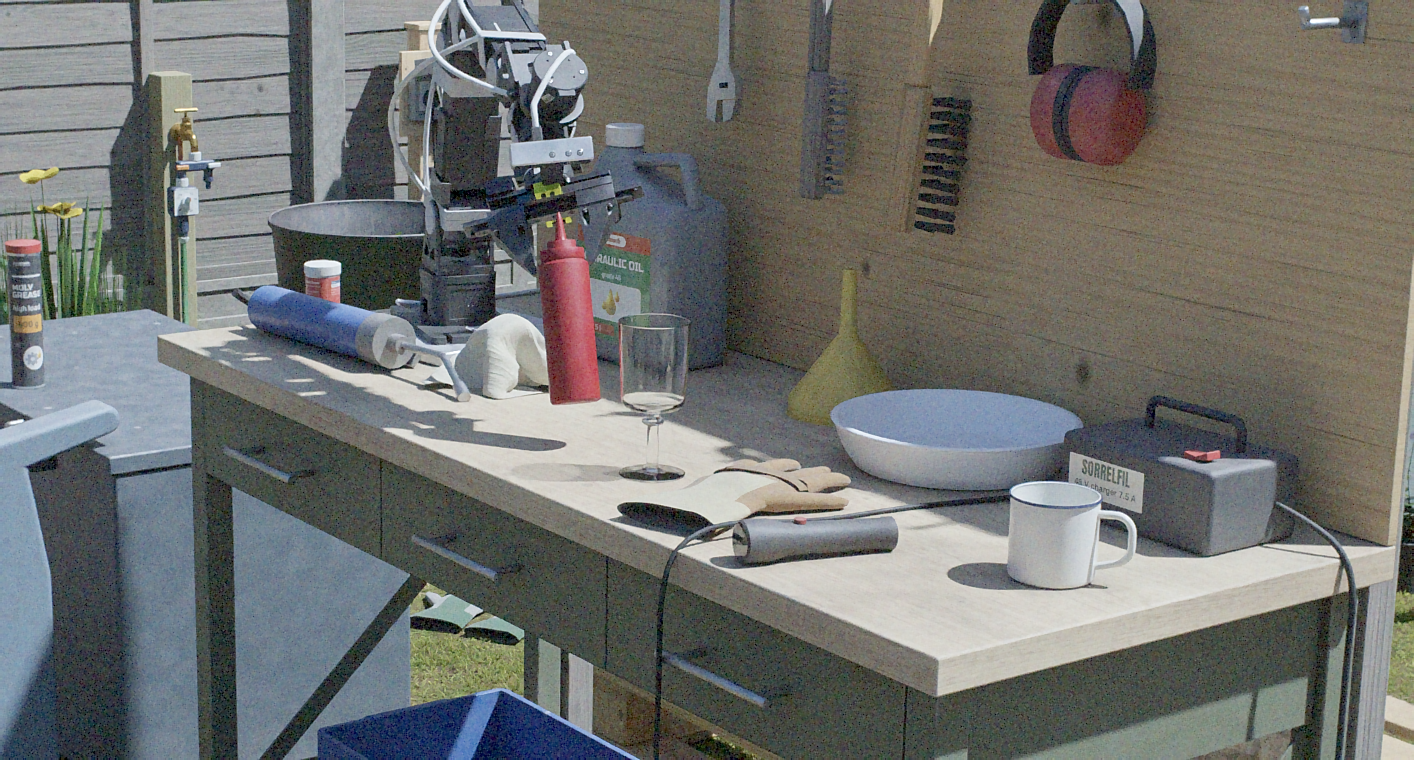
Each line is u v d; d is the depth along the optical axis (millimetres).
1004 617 2215
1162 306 2648
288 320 3213
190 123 7061
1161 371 2660
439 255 3212
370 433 2841
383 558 2914
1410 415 2478
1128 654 2316
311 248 6825
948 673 2117
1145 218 2652
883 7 2941
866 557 2381
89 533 3781
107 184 7119
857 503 2563
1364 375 2447
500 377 2973
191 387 3271
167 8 7124
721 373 3125
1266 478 2429
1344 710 2438
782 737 2342
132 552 3727
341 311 3146
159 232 7178
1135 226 2665
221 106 7281
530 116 2810
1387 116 2388
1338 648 2485
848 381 2884
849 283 2895
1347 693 2435
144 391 4070
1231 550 2424
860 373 2890
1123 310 2693
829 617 2216
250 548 3845
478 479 2665
